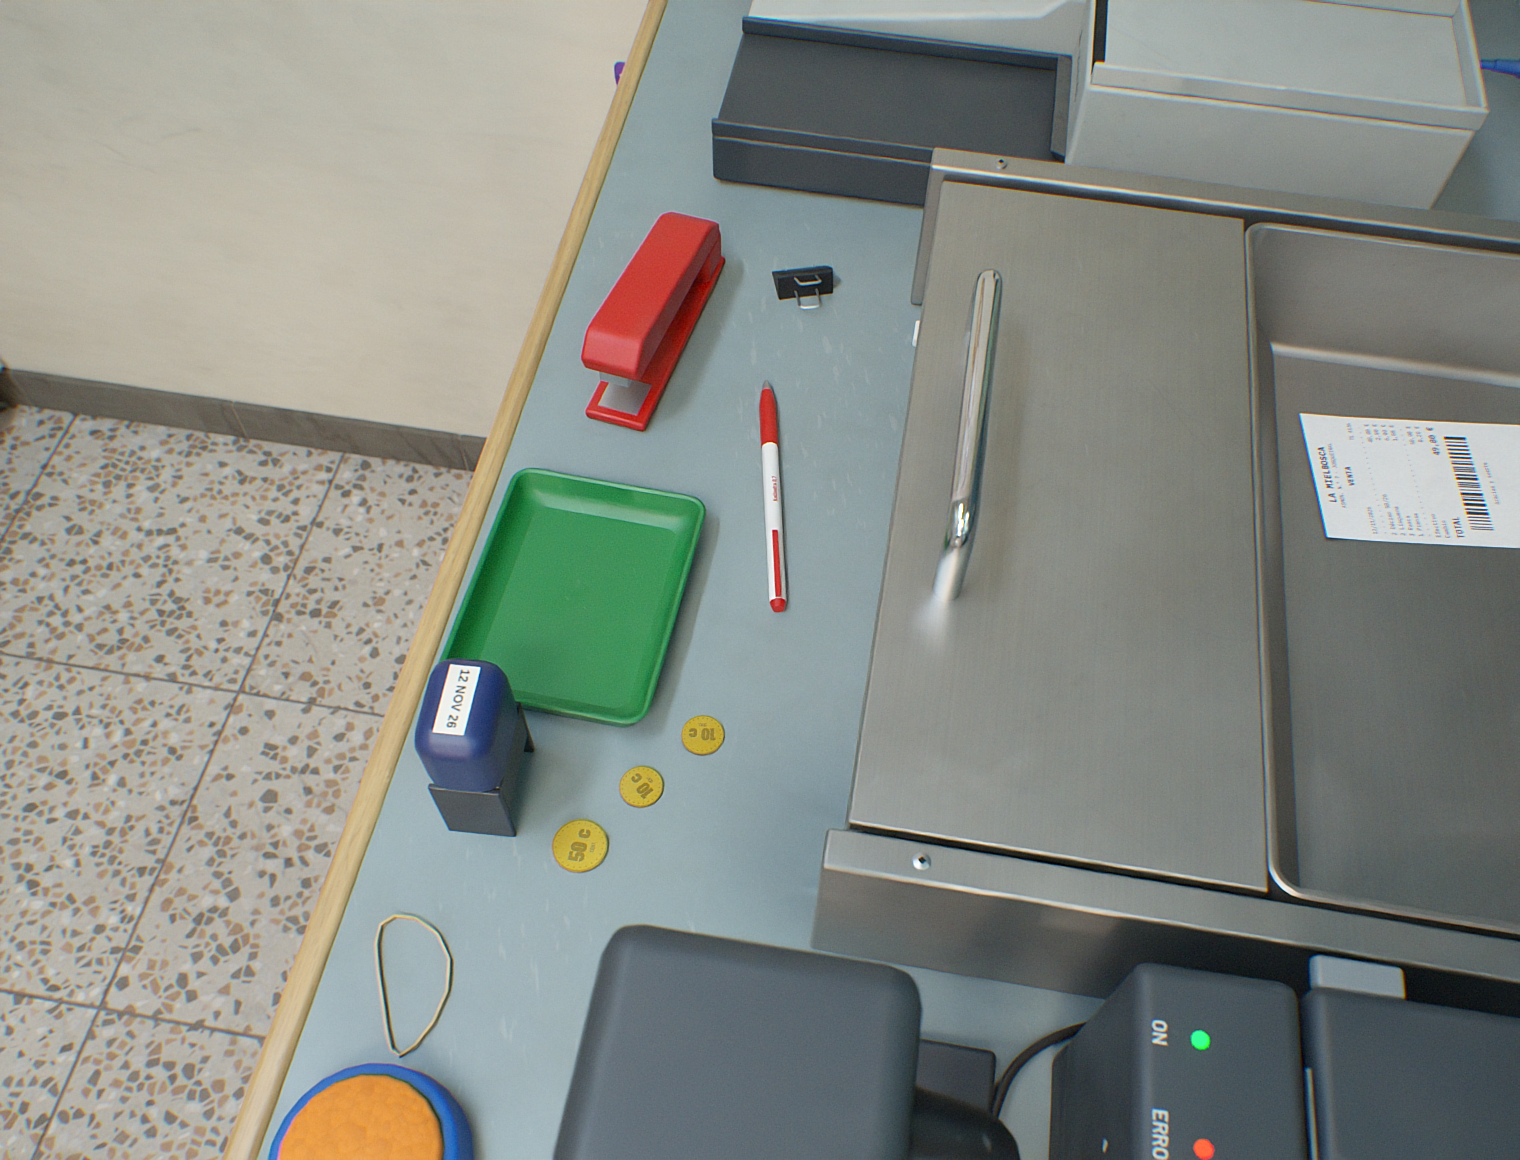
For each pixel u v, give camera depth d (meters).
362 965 0.527
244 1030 1.392
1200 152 0.705
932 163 0.650
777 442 0.669
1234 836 0.466
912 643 0.506
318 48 1.255
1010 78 0.783
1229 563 0.529
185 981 1.418
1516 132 0.822
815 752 0.582
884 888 0.460
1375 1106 0.377
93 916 1.454
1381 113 0.668
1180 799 0.473
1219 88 0.671
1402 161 0.689
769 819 0.564
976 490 0.487
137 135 1.389
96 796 1.531
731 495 0.657
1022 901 0.449
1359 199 0.713
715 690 0.598
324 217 1.445
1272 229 0.637
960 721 0.488
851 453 0.673
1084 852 0.461
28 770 1.547
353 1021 0.515
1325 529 0.634
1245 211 0.640
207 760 1.558
